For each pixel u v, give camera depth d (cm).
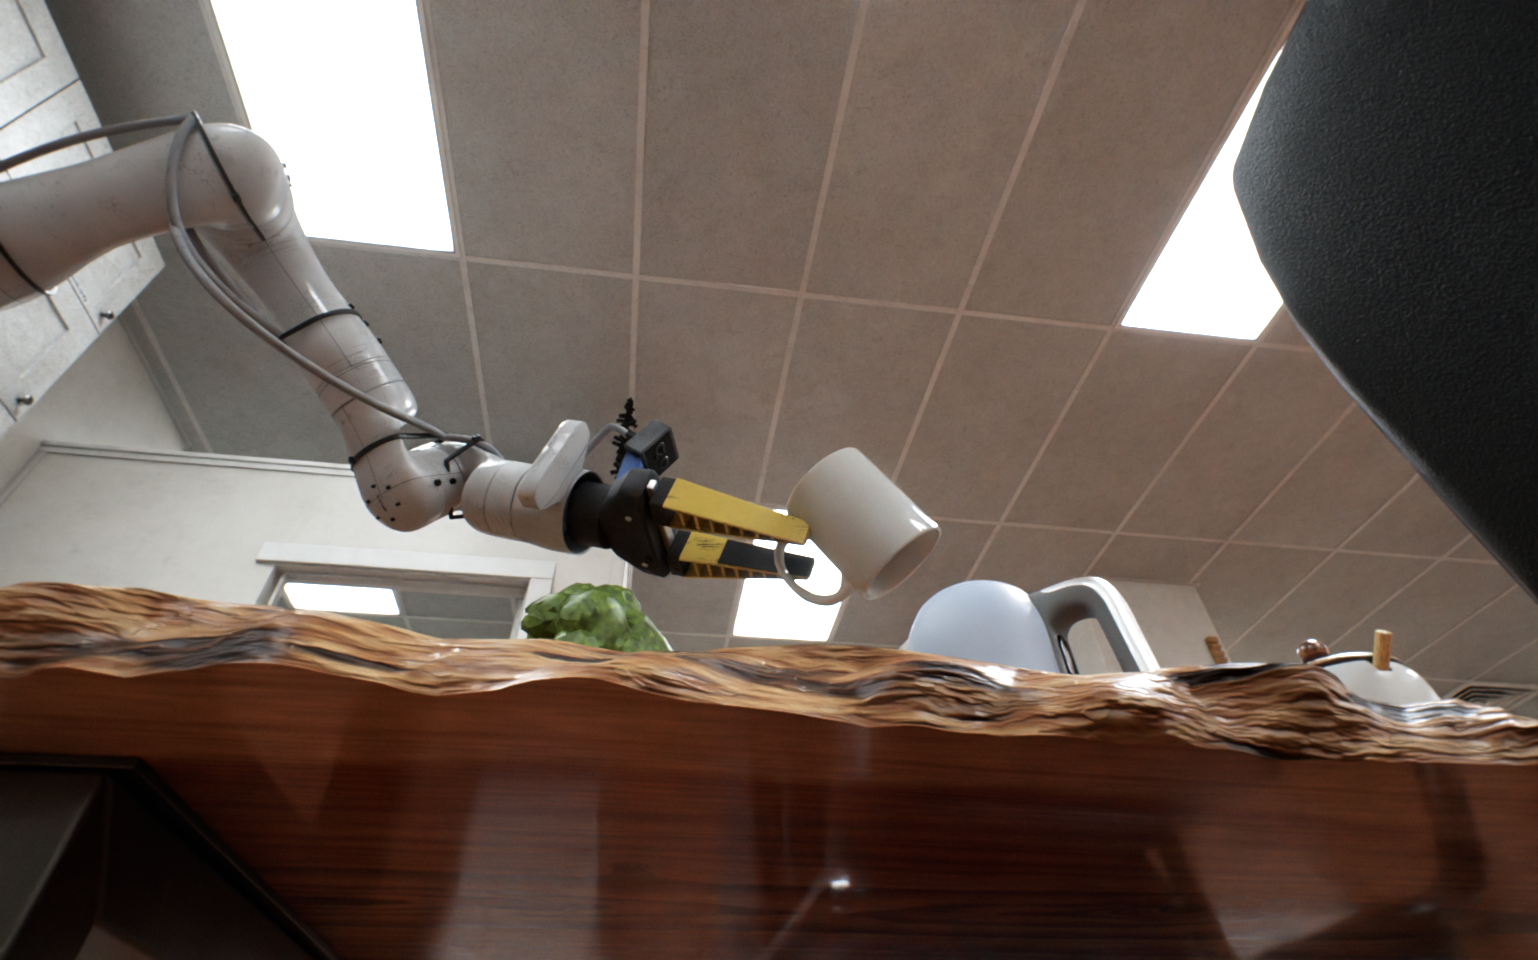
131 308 293.2
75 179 62.3
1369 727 35.4
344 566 248.8
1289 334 309.0
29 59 201.9
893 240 276.9
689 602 438.4
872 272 286.2
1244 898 49.7
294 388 322.3
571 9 222.6
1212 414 339.7
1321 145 27.9
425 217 267.5
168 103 239.8
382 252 277.7
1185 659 397.4
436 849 41.2
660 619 450.5
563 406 331.4
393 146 249.7
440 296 291.2
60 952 30.2
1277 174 29.7
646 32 226.8
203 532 251.2
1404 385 25.7
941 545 403.9
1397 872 46.2
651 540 64.6
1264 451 356.8
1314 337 28.8
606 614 49.6
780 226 272.4
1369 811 39.0
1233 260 283.8
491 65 233.2
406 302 292.9
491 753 32.8
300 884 45.1
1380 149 26.0
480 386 322.3
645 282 288.0
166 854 36.4
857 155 254.5
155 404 321.8
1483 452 23.5
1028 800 37.4
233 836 39.4
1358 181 26.7
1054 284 290.9
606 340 306.8
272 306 72.2
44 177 62.0
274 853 41.3
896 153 254.2
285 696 29.0
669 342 307.9
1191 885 47.6
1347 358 27.5
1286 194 29.4
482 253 278.5
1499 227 22.8
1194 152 255.2
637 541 65.0
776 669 34.2
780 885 46.5
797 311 297.6
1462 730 36.7
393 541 258.5
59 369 219.7
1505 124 22.7
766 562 64.4
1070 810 38.4
